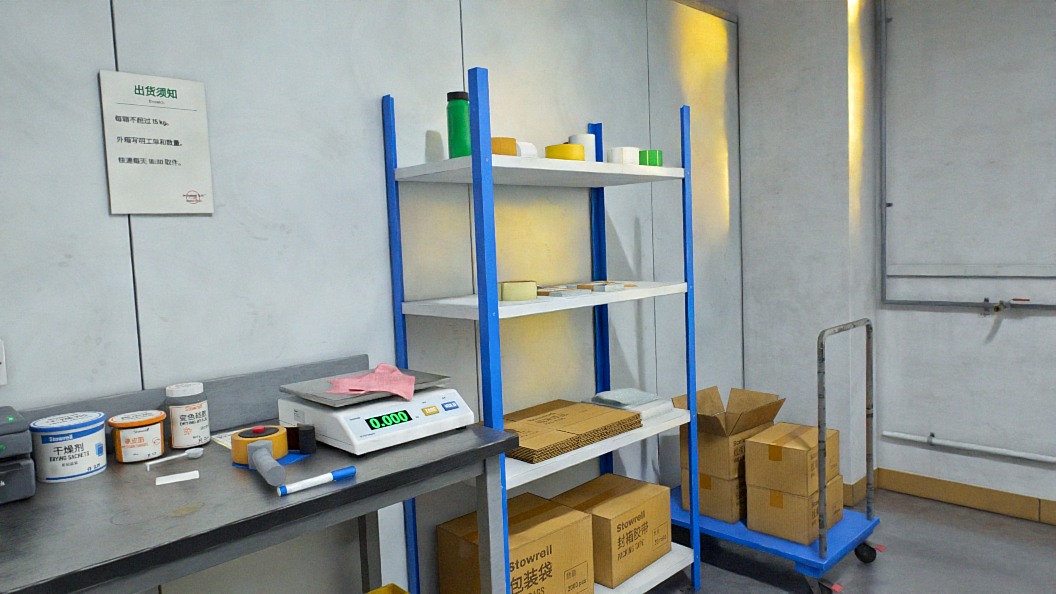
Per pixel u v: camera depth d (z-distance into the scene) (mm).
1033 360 2802
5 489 1184
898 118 3081
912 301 3065
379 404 1480
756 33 3198
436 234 2089
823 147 3025
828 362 3085
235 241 1676
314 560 1840
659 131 2860
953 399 3016
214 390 1625
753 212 3278
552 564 1965
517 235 2320
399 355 1982
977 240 2906
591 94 2561
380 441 1395
